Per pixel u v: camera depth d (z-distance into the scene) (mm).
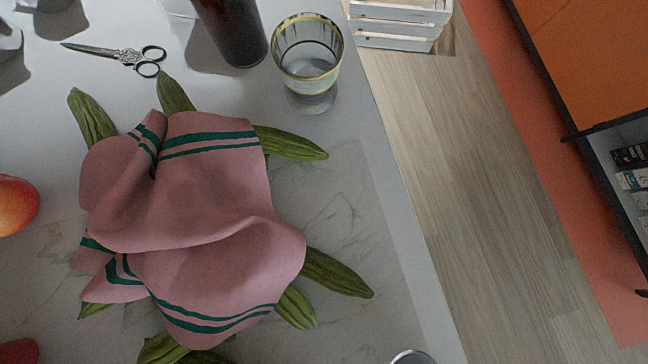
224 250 230
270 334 288
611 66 999
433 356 283
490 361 1080
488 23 1416
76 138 336
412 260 304
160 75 296
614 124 1039
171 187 240
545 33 1205
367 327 289
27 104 346
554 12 1144
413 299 295
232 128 287
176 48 363
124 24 372
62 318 292
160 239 197
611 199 1122
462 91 1333
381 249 306
